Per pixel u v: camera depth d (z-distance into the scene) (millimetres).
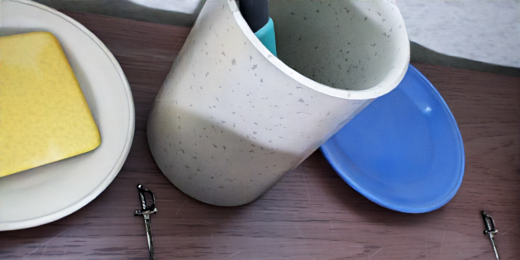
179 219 344
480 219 460
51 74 337
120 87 353
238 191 338
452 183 442
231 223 359
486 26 532
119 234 323
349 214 403
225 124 288
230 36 256
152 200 343
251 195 350
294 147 295
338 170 396
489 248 448
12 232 298
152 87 383
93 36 361
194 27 297
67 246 307
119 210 330
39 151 311
